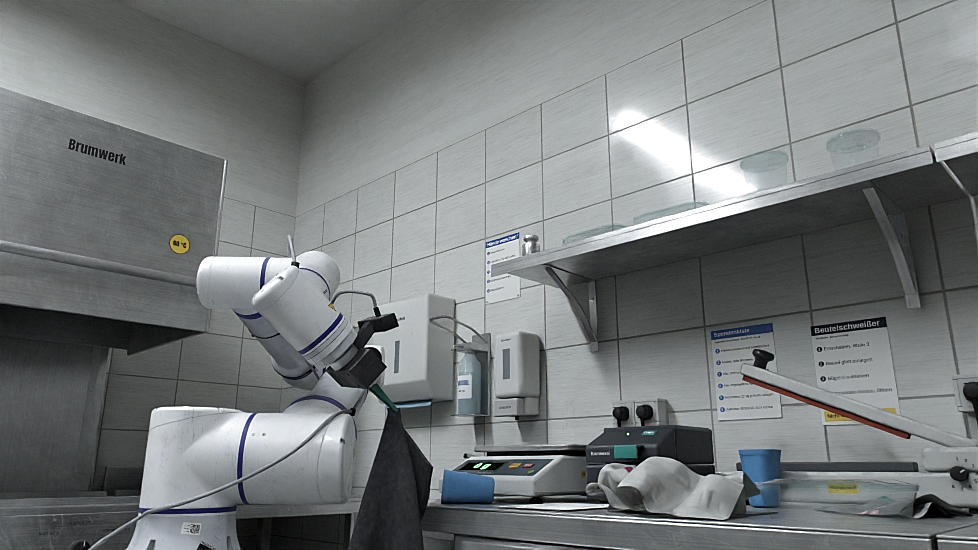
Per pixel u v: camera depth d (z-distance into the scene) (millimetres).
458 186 2438
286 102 3318
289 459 1164
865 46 1536
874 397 1387
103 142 1935
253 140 3152
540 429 1972
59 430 2294
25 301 1731
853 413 1232
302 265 1267
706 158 1763
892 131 1462
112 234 1908
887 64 1496
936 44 1435
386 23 2954
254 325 1409
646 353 1777
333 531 2564
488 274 2240
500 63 2406
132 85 2800
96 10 2751
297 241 3177
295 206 3248
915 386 1343
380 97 2913
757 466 1223
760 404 1544
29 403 2247
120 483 2471
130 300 1910
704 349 1667
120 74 2773
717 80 1784
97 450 2470
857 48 1548
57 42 2624
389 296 2600
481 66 2477
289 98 3335
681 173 1807
